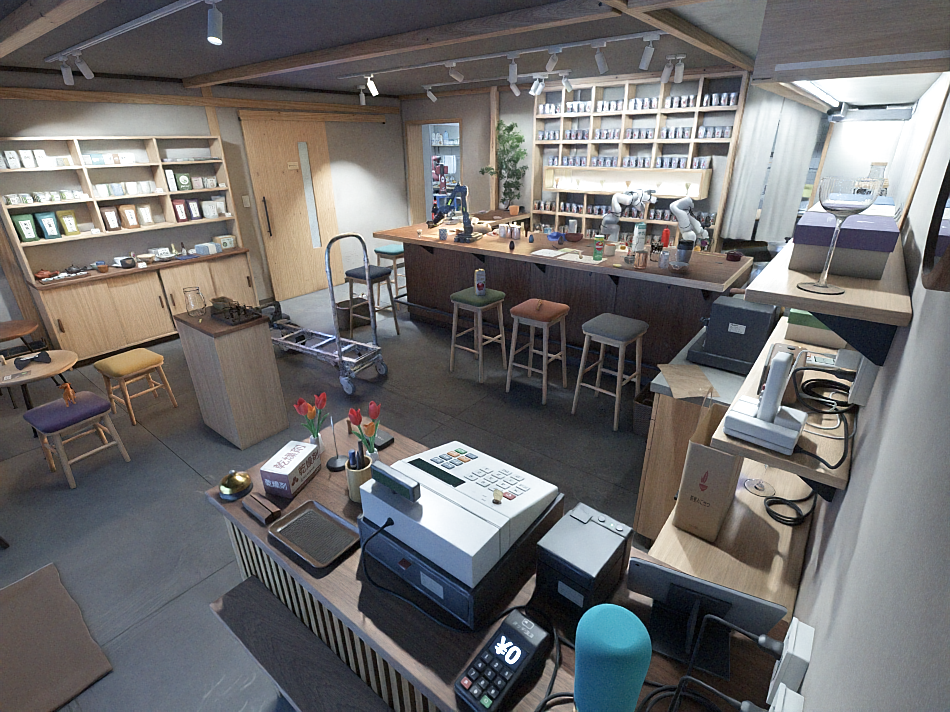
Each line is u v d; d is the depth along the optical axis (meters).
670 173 4.878
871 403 0.835
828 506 0.991
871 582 0.458
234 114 4.970
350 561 1.064
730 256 3.454
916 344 0.600
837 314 0.738
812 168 6.767
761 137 4.299
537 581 0.979
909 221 1.137
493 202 6.105
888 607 0.381
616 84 4.777
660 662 0.848
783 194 4.312
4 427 3.309
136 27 2.536
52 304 3.923
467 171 6.289
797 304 0.767
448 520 0.925
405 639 0.895
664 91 4.567
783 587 1.055
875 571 0.456
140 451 3.029
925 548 0.339
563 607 0.952
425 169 7.271
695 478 1.147
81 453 3.017
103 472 2.838
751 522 1.235
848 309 0.727
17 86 3.688
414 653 0.870
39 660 1.788
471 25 2.511
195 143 4.745
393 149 6.702
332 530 1.144
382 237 4.691
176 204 4.583
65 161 3.853
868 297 0.751
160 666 1.772
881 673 0.348
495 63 3.945
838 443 0.903
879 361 0.818
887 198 1.230
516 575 0.999
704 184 4.588
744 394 1.081
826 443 0.904
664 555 1.142
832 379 1.141
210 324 2.832
